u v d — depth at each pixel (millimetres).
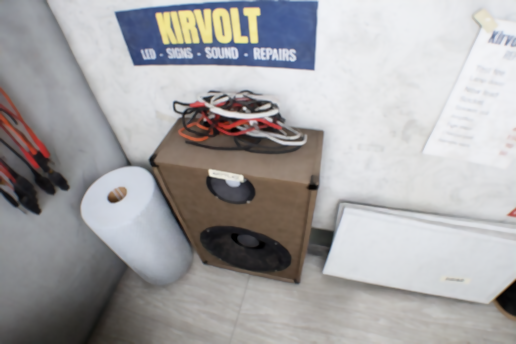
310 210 538
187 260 913
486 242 616
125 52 552
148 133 744
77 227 696
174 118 673
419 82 439
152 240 702
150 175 708
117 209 634
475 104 430
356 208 680
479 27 341
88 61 594
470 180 563
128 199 654
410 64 421
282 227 629
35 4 471
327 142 605
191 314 820
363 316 780
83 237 722
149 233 679
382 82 462
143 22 487
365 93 489
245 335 769
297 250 701
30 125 520
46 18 501
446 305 768
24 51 473
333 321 779
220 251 842
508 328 693
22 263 537
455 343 688
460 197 611
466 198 607
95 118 708
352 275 823
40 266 585
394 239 695
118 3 465
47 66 531
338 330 759
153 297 862
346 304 812
